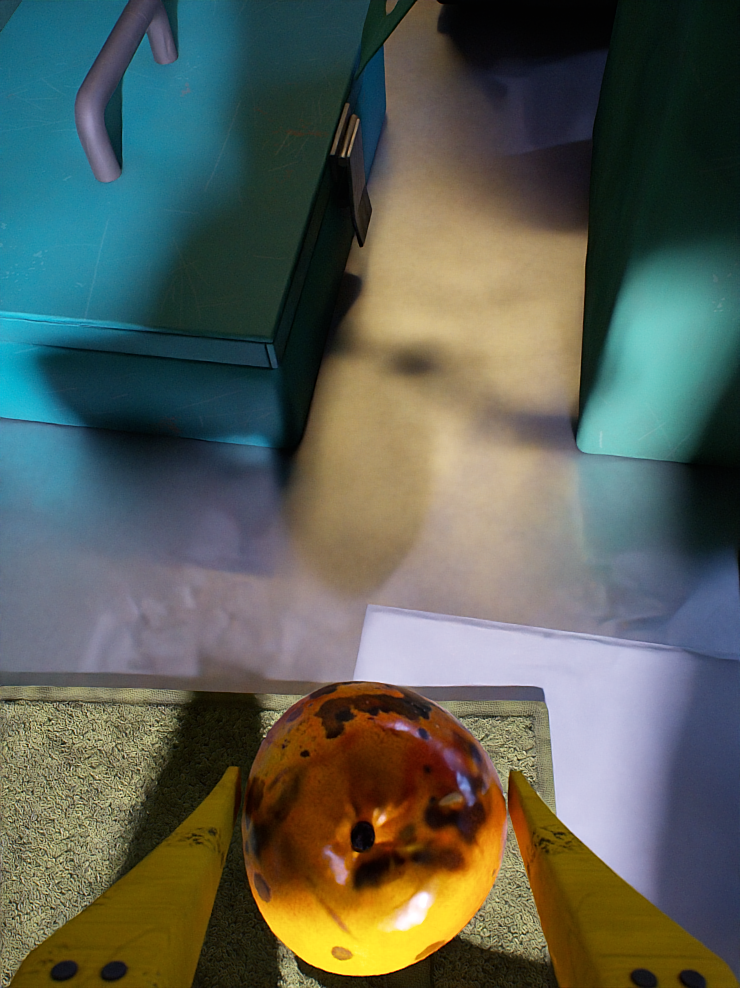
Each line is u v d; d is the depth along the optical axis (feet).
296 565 1.317
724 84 0.818
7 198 1.368
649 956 0.512
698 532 1.310
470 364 1.513
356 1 1.623
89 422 1.457
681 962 0.508
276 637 1.255
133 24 1.386
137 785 1.138
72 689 1.215
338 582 1.297
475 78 1.966
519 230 1.689
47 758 1.164
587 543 1.310
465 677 1.206
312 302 1.398
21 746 1.175
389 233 1.705
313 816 0.718
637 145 1.226
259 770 0.747
